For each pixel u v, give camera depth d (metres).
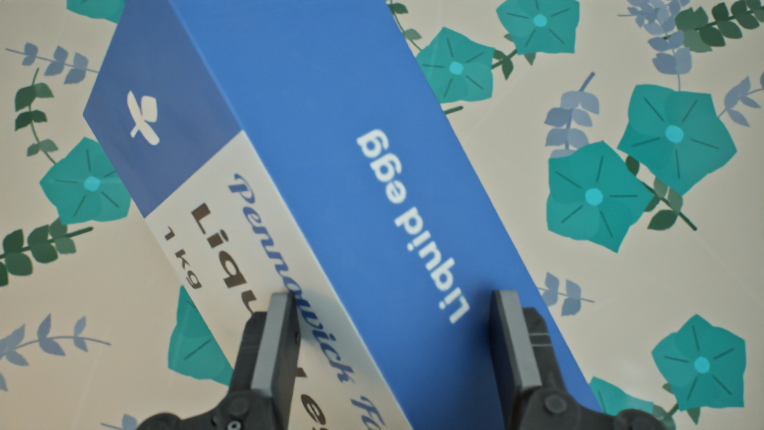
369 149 0.177
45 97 0.485
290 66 0.169
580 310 0.467
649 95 0.513
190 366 0.442
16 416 0.428
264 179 0.160
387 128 0.183
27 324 0.443
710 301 0.474
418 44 0.513
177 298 0.453
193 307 0.452
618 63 0.519
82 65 0.493
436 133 0.194
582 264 0.475
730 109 0.514
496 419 0.182
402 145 0.185
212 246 0.210
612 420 0.143
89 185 0.470
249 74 0.161
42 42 0.496
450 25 0.519
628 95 0.512
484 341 0.186
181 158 0.194
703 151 0.503
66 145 0.477
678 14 0.533
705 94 0.516
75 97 0.486
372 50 0.187
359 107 0.179
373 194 0.175
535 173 0.491
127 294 0.452
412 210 0.181
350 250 0.167
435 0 0.524
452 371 0.177
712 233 0.487
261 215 0.171
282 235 0.167
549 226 0.481
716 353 0.464
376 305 0.167
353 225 0.169
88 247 0.459
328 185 0.167
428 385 0.171
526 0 0.529
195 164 0.188
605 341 0.462
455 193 0.193
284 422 0.160
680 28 0.530
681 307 0.471
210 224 0.202
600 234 0.482
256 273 0.193
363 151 0.176
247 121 0.158
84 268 0.455
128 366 0.440
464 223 0.192
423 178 0.187
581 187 0.490
